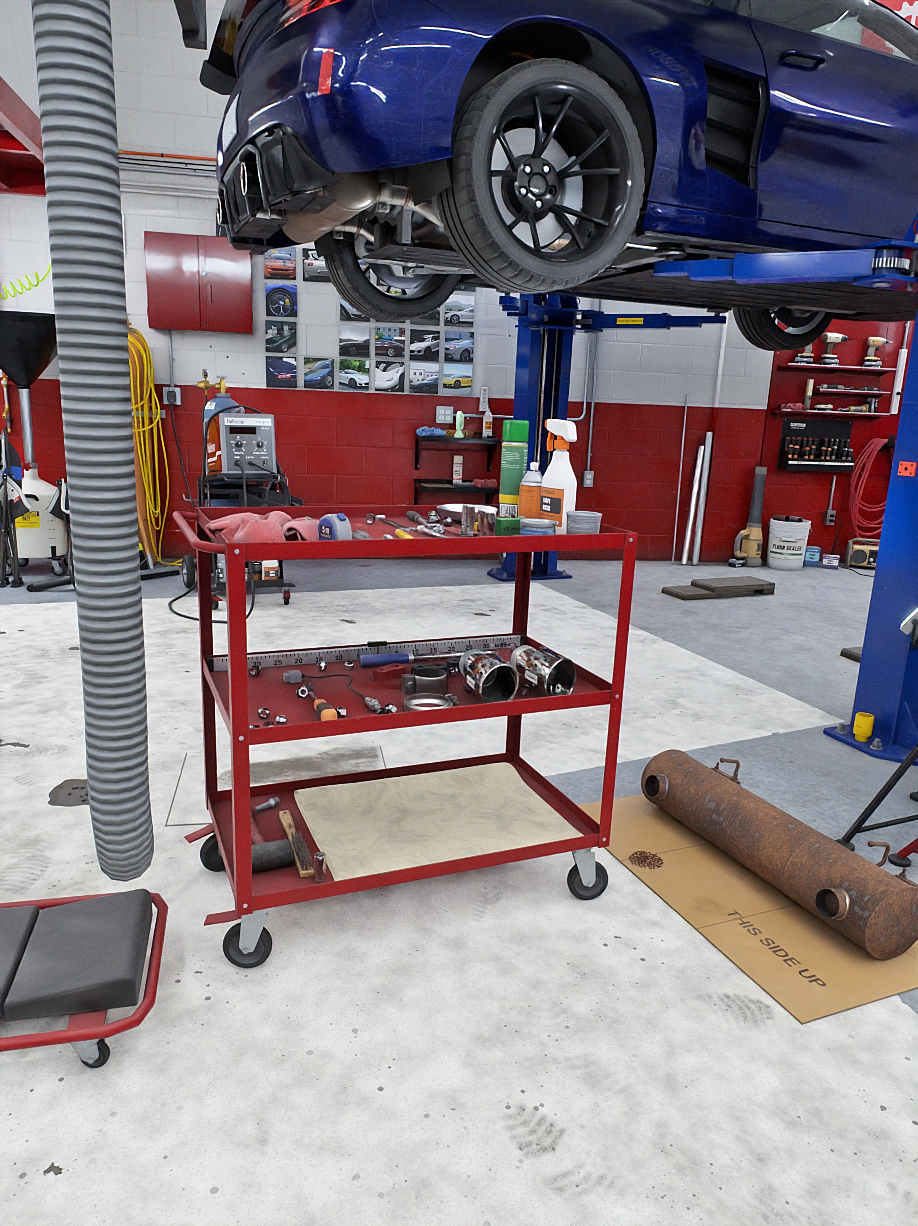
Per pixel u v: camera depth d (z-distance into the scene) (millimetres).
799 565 6522
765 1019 1680
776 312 5136
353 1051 1554
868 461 6659
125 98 5274
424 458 6161
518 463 2120
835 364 6434
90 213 1092
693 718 3301
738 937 1928
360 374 5918
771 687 3712
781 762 2919
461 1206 1264
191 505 5943
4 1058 1506
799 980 1790
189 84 5319
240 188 3245
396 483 6169
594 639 4360
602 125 2831
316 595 5067
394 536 1837
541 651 1934
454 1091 1473
